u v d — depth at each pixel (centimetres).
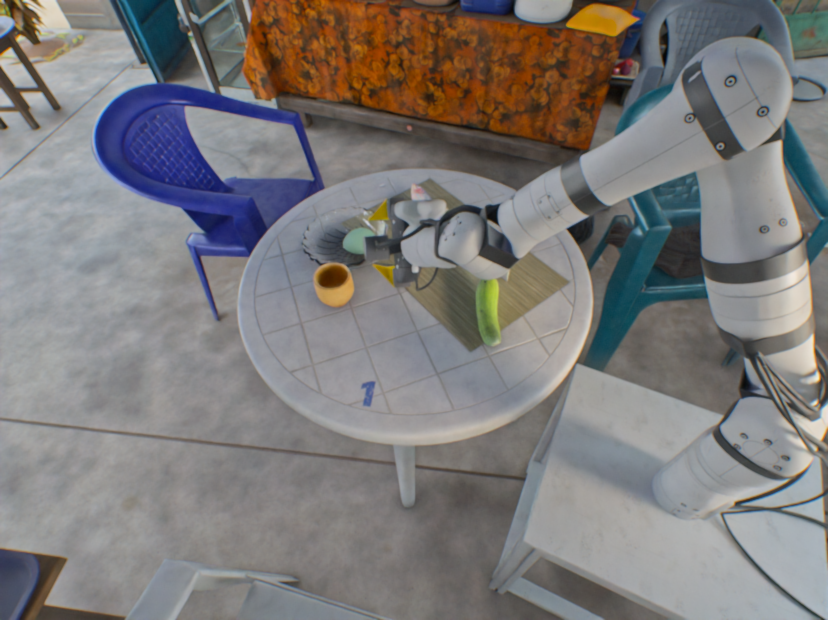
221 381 168.0
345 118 253.9
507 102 214.4
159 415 160.1
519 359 88.4
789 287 46.0
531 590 113.2
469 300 97.5
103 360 174.9
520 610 122.3
